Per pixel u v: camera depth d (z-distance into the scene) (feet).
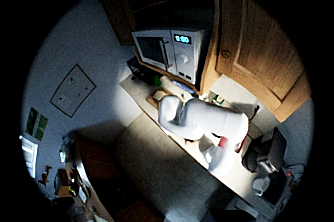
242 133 0.598
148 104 3.128
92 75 2.794
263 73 0.580
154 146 5.492
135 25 1.366
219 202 3.261
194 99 0.891
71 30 0.827
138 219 2.199
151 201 3.977
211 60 0.957
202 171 4.395
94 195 1.811
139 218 2.296
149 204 3.887
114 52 2.882
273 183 1.267
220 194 3.507
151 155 5.276
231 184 1.632
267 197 1.085
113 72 3.483
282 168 1.075
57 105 1.941
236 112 0.641
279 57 0.267
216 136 2.231
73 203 3.090
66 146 2.379
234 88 2.111
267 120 1.602
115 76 3.687
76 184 1.985
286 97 0.409
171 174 4.619
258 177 1.422
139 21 1.332
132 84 3.784
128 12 1.056
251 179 1.489
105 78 3.365
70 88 2.217
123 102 4.983
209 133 2.375
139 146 5.634
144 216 2.610
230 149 0.748
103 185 3.189
